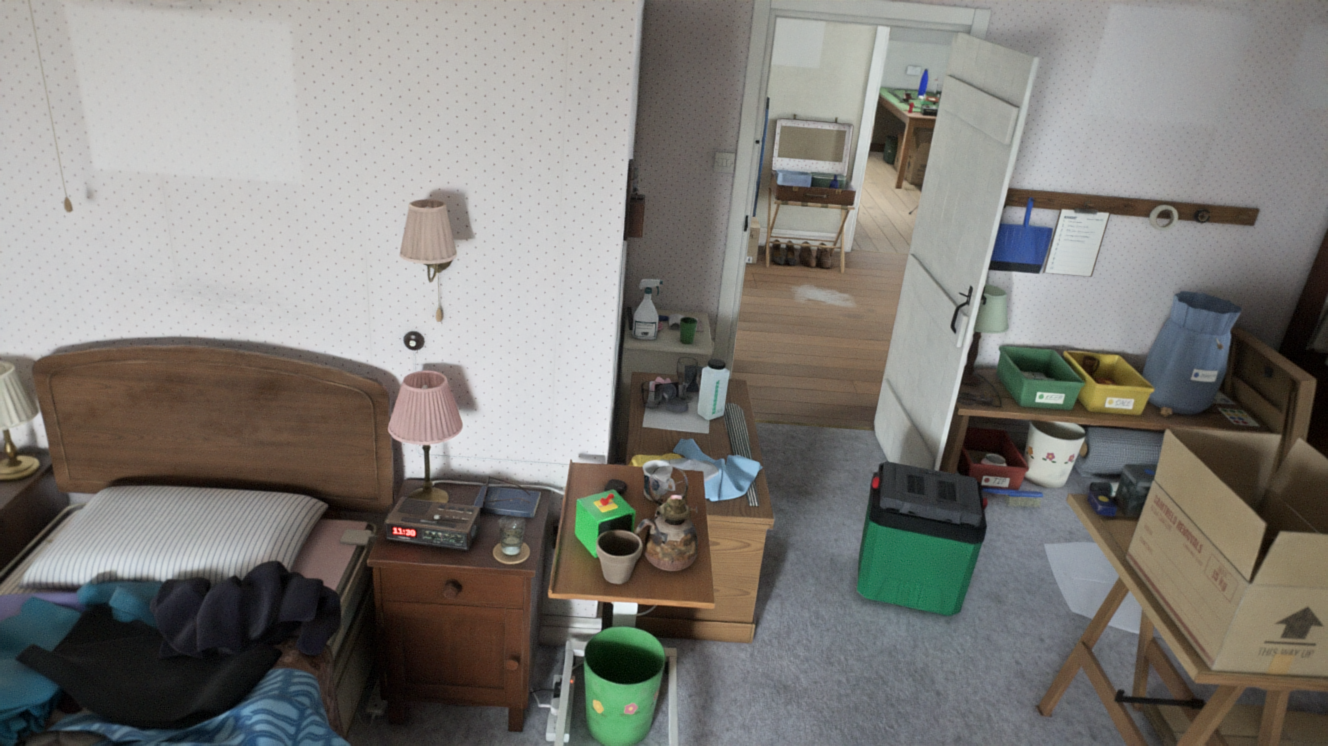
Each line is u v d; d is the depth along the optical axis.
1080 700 3.081
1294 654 2.128
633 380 3.796
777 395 4.936
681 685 2.999
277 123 2.405
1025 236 4.159
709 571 2.342
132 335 2.661
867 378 5.217
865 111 6.837
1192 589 2.232
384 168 2.454
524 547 2.572
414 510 2.581
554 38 2.314
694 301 4.328
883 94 10.082
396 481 2.866
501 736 2.757
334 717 2.385
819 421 4.708
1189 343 4.030
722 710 2.917
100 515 2.528
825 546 3.745
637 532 2.307
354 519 2.927
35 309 2.628
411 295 2.606
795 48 6.665
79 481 2.765
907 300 4.242
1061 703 3.061
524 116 2.395
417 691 2.691
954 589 3.331
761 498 3.081
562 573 2.289
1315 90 3.910
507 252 2.551
